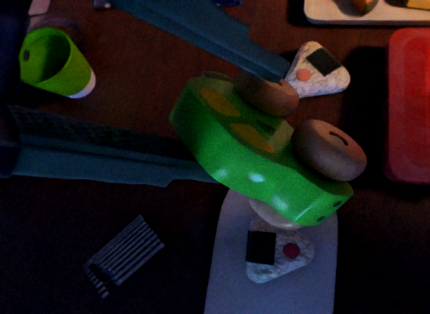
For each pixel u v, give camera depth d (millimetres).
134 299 416
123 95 488
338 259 388
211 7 113
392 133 364
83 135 120
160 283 415
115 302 419
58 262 444
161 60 492
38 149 105
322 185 142
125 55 504
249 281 390
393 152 359
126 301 417
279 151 148
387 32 443
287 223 161
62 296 432
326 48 452
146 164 134
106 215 448
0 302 444
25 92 519
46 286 439
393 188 396
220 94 167
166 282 414
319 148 141
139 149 130
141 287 418
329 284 369
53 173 113
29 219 466
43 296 436
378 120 418
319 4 467
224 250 399
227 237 402
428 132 352
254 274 361
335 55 448
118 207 448
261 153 138
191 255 417
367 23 439
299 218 148
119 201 450
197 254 416
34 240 457
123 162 126
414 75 370
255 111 172
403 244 380
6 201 479
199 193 434
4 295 446
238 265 396
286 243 361
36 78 457
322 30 460
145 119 473
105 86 497
